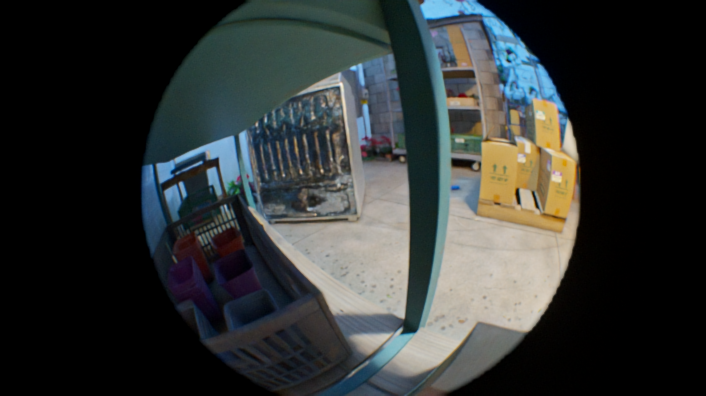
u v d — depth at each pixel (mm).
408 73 157
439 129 163
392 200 1510
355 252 945
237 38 78
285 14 81
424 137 174
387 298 631
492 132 2064
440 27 1806
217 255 523
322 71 256
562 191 515
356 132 1459
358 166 1385
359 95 3187
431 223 200
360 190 1375
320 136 1080
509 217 887
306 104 1015
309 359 173
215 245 473
